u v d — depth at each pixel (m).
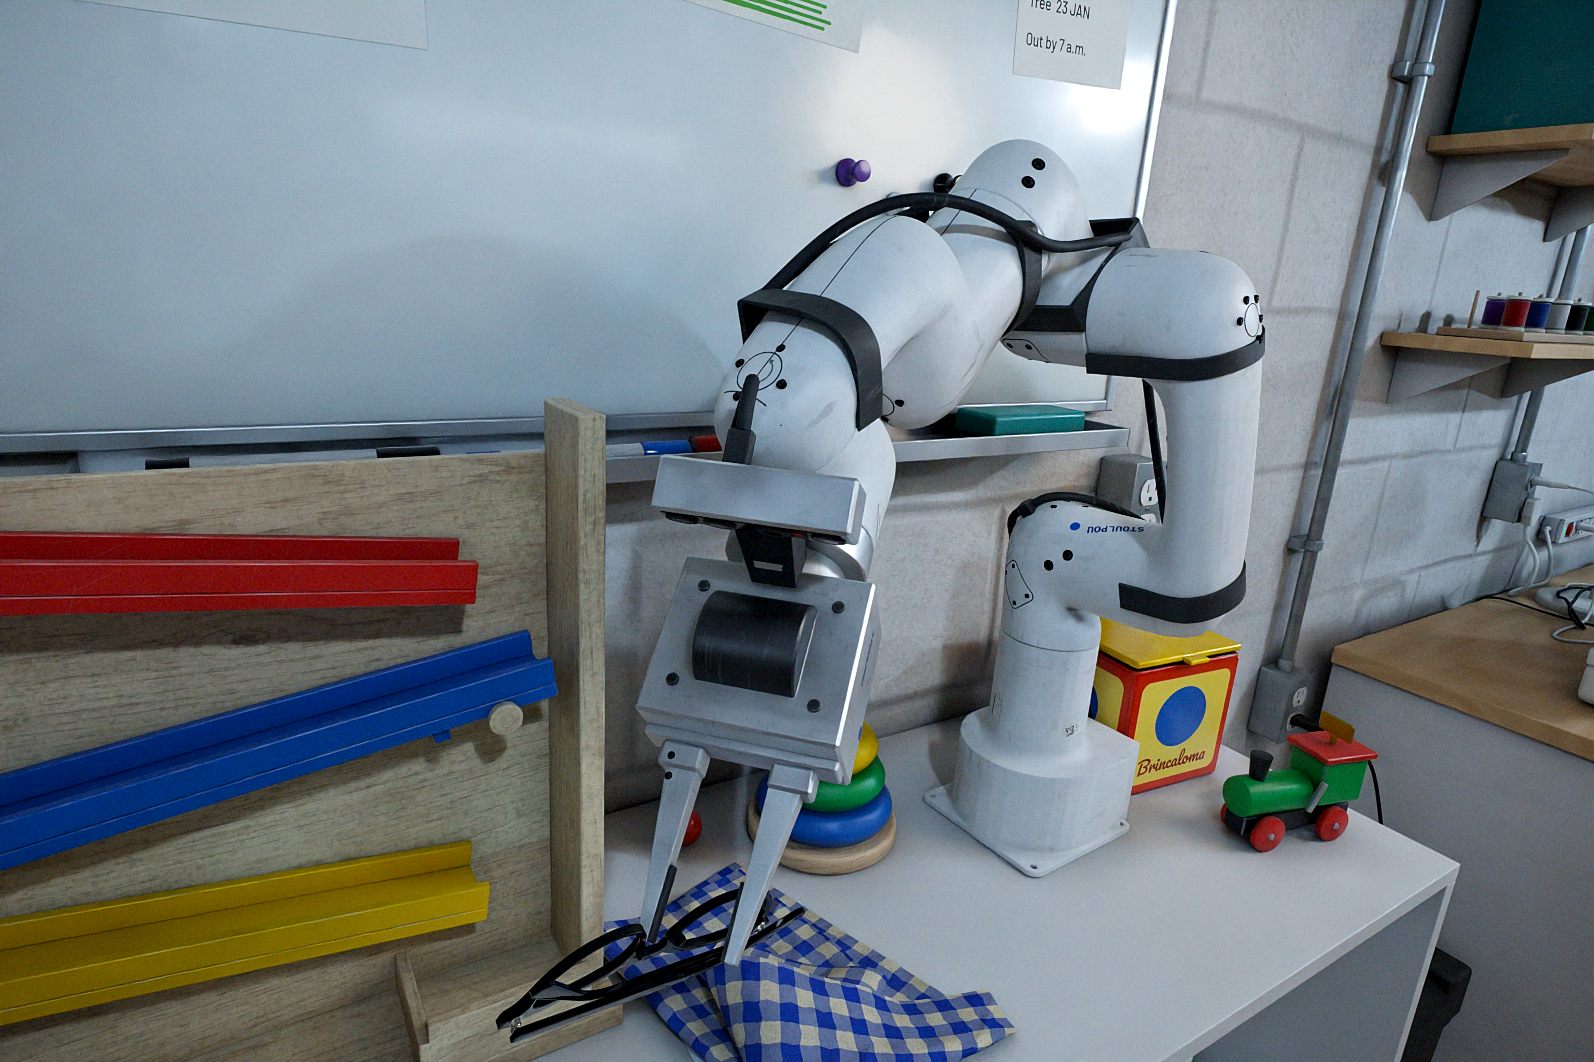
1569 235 1.469
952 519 0.879
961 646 0.935
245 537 0.425
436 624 0.492
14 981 0.384
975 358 0.510
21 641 0.395
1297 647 1.336
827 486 0.372
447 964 0.550
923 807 0.783
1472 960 1.214
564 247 0.597
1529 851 1.147
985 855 0.723
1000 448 0.763
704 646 0.403
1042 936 0.636
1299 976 0.623
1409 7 1.064
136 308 0.484
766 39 0.634
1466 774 1.199
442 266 0.560
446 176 0.548
